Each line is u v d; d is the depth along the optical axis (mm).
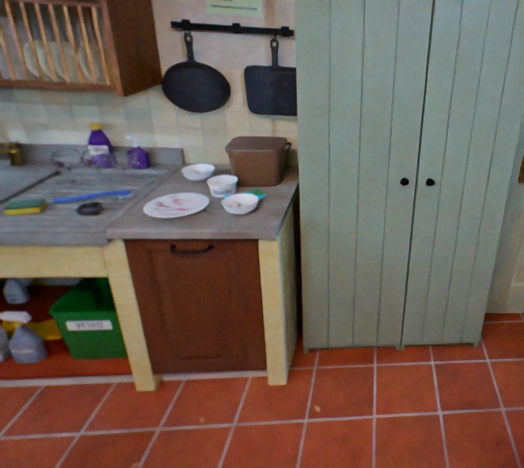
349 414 1677
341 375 1848
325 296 1805
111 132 1856
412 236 1737
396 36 1412
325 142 1530
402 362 1941
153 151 1888
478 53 1467
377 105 1498
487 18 1424
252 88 1773
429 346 2047
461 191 1679
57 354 1737
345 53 1414
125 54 1516
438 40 1433
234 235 1438
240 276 1542
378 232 1709
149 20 1663
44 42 1447
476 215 1732
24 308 1963
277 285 1576
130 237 1395
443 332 1969
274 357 1714
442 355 1998
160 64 1765
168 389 1721
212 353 1670
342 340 1914
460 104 1534
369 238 1715
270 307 1613
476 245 1793
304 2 1337
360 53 1420
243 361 1704
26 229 1347
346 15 1367
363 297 1831
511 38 1464
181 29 1733
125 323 1563
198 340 1636
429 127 1555
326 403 1715
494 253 1821
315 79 1436
